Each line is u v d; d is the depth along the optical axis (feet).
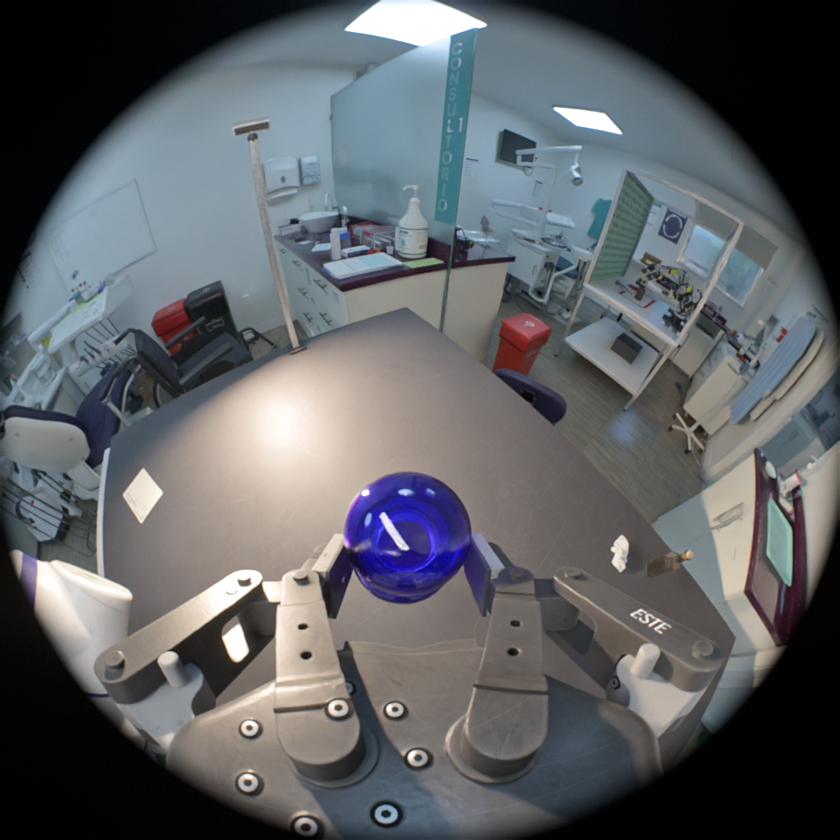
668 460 5.363
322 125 4.125
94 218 2.092
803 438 3.392
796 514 1.159
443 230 3.773
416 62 1.809
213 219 4.455
